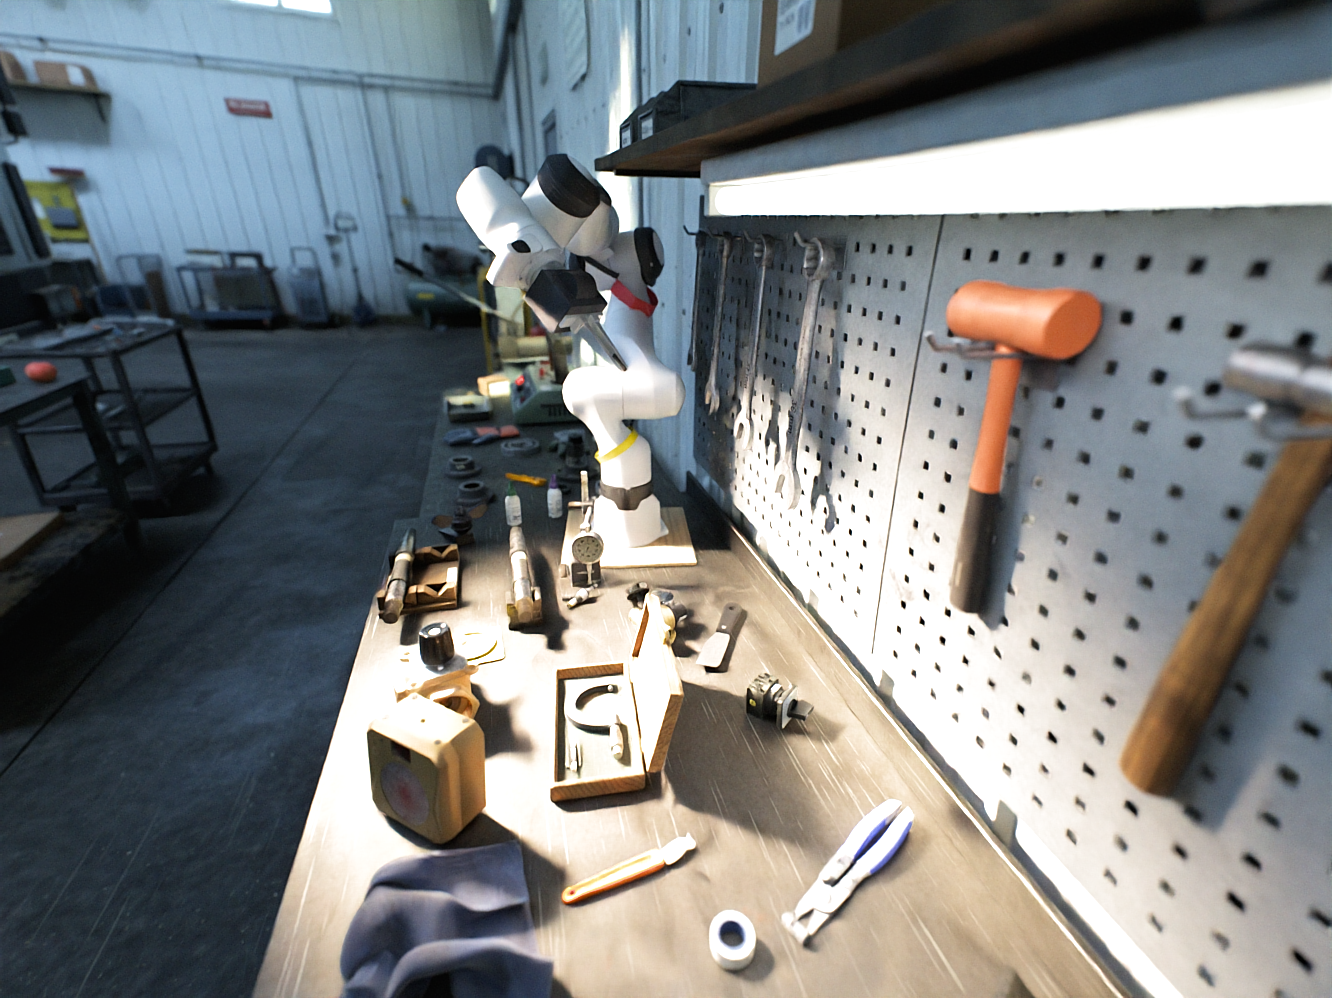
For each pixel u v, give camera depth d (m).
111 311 8.578
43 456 4.565
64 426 3.515
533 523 1.582
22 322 5.513
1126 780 0.570
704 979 0.664
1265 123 0.283
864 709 0.959
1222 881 0.509
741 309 1.264
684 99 1.001
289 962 0.686
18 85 7.941
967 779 0.858
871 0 0.532
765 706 0.963
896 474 0.821
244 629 2.752
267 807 1.961
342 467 4.436
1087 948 0.644
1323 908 0.452
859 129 0.508
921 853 0.789
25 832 1.924
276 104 8.704
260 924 1.664
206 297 8.856
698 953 0.684
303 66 8.638
